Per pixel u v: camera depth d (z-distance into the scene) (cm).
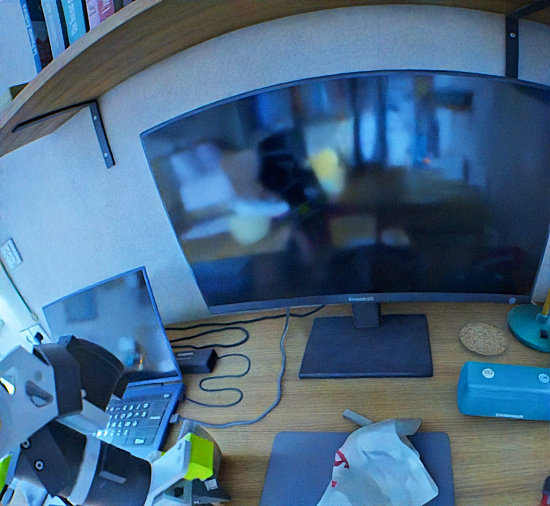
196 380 53.0
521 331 52.9
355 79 22.4
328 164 30.6
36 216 37.5
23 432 11.1
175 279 58.9
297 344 56.8
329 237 38.5
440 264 41.1
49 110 14.9
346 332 56.1
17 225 36.7
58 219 40.6
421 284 43.9
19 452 12.1
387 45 26.9
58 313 40.7
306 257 40.9
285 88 22.8
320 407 47.3
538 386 38.3
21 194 31.1
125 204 43.1
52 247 45.4
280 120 25.9
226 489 39.4
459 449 41.3
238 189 32.5
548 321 54.1
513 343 53.7
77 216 41.8
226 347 57.9
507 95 22.3
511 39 23.2
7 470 11.2
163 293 61.5
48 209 37.6
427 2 19.3
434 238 38.0
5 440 9.7
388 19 23.0
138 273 39.3
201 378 53.2
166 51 19.9
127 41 11.2
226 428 45.8
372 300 46.7
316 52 27.5
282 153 29.2
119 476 18.1
